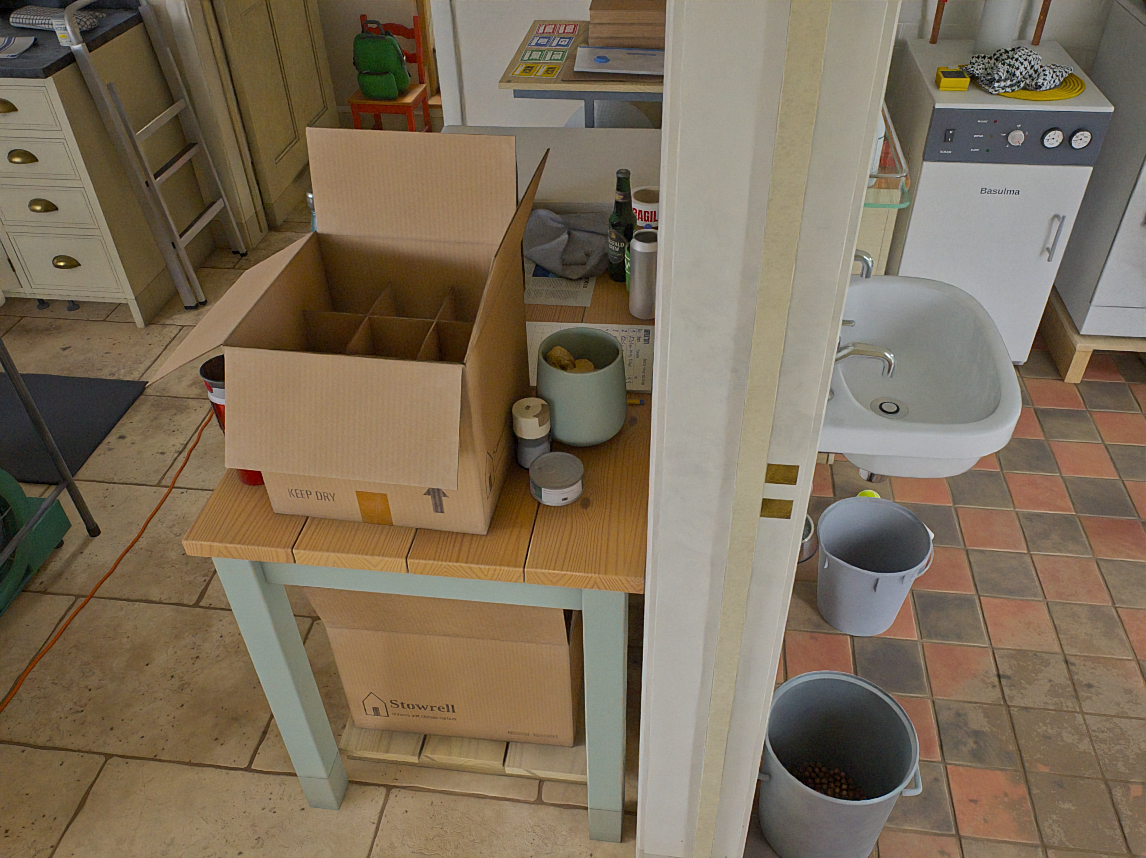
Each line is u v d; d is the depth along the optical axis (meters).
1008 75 2.533
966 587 2.289
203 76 3.302
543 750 1.876
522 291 1.469
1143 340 2.837
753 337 0.943
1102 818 1.826
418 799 1.888
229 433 1.244
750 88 0.799
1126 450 2.673
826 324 0.936
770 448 1.046
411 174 1.405
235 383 1.231
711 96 0.808
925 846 1.790
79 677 2.140
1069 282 2.947
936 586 2.294
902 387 1.762
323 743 1.759
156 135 3.289
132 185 3.092
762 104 0.807
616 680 1.477
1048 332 3.083
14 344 3.238
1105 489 2.549
